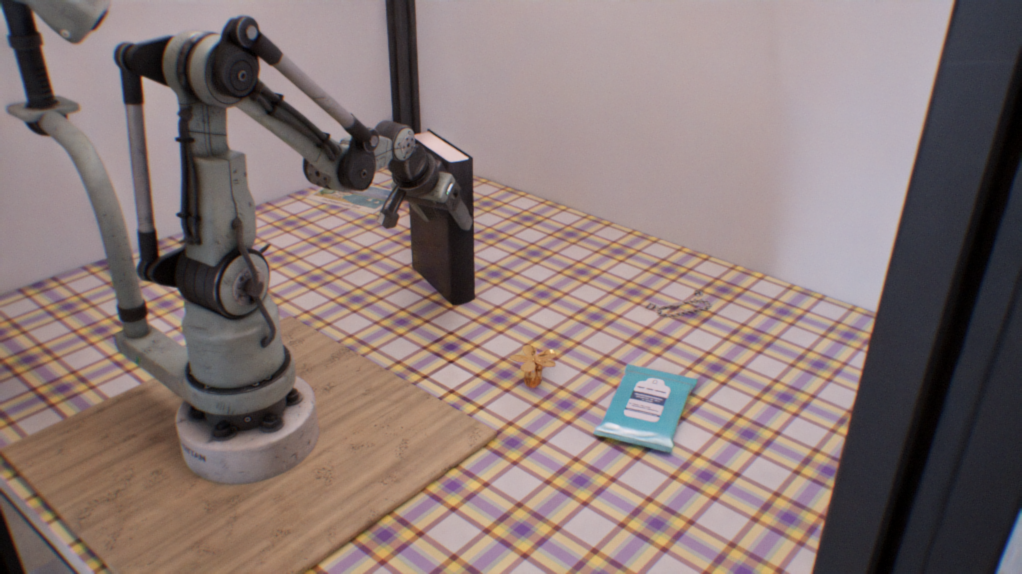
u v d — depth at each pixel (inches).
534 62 57.92
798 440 38.51
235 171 31.79
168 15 51.17
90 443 37.27
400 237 56.18
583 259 53.70
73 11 36.10
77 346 44.58
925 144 6.93
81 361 43.39
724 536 33.39
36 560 69.00
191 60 29.22
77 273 51.47
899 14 41.93
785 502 35.06
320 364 42.69
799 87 46.54
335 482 35.27
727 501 35.07
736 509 34.68
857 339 45.90
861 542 8.74
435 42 63.34
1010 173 6.92
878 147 44.94
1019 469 7.39
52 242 50.40
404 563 32.04
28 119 38.03
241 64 29.65
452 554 32.45
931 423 8.16
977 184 6.78
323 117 62.23
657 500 35.08
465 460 37.11
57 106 39.14
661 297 49.63
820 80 45.65
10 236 48.51
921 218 7.16
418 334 45.91
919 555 8.77
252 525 33.13
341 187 36.83
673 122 52.52
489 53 60.27
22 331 45.79
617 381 42.33
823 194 47.87
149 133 52.69
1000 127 6.54
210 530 32.88
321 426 38.44
